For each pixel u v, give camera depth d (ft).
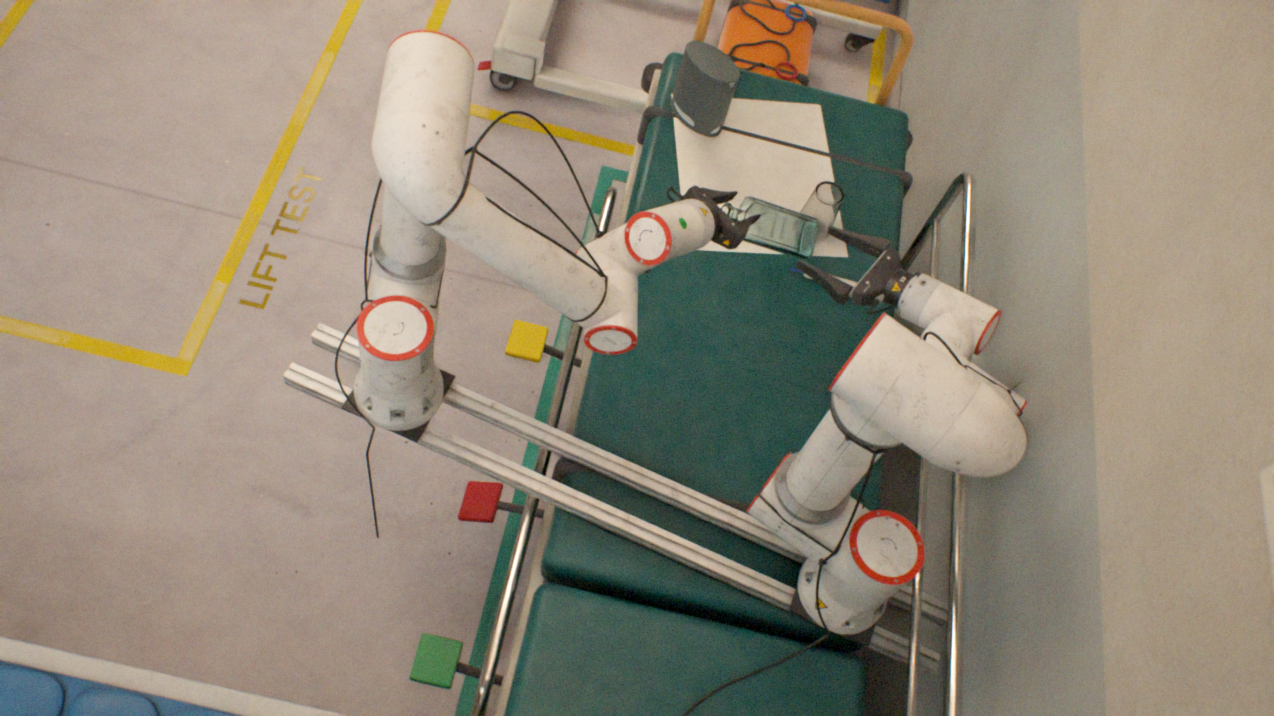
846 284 5.765
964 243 6.329
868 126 7.774
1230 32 4.603
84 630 7.152
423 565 7.733
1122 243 5.110
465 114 4.537
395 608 7.552
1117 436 4.714
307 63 9.833
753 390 6.531
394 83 4.450
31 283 8.319
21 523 7.425
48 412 7.840
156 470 7.759
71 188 8.790
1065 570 4.882
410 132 4.307
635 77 10.405
